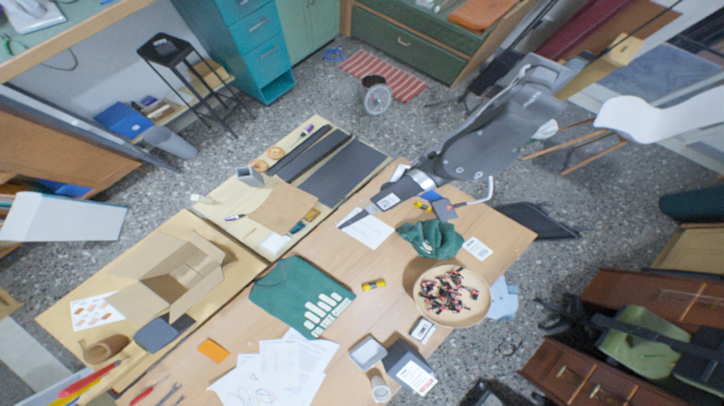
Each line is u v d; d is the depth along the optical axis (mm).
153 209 1449
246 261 645
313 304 574
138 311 488
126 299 496
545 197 1502
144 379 553
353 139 720
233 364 563
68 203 1121
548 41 1317
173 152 1407
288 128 1607
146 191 1478
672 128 1075
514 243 647
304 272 589
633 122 1178
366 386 555
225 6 919
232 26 999
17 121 856
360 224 653
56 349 1246
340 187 682
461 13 1301
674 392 1113
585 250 1418
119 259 642
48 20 658
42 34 664
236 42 1068
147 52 960
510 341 1284
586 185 1527
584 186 1525
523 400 1213
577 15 1161
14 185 1127
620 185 1530
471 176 153
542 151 1449
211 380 554
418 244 583
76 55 1018
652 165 1571
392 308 600
